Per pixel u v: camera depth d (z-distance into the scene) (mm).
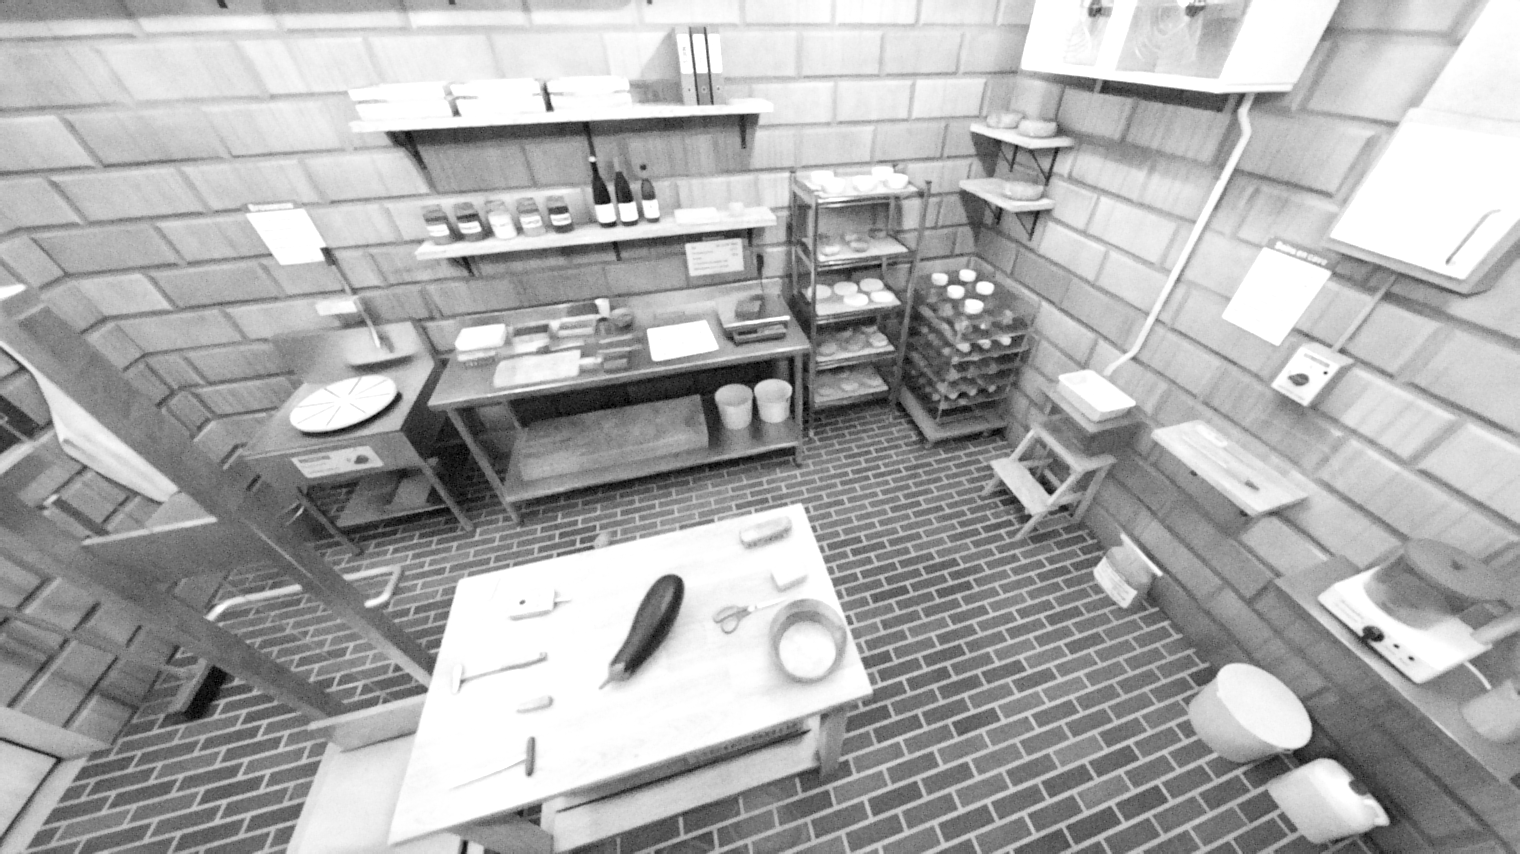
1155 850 1542
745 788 1527
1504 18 985
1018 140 2204
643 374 2181
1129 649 2057
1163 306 1934
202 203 1880
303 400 2170
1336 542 1511
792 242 2637
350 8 1675
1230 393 1746
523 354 2285
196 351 2187
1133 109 1904
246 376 2313
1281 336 1559
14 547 888
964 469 2904
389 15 1713
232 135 1786
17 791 1583
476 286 2358
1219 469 1655
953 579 2329
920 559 2417
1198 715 1794
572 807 1499
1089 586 2293
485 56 1854
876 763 1744
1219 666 1962
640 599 1333
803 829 1598
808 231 2659
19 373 1697
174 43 1605
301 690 1412
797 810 1638
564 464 2537
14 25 1480
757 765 1575
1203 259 1754
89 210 1796
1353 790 1437
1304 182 1433
